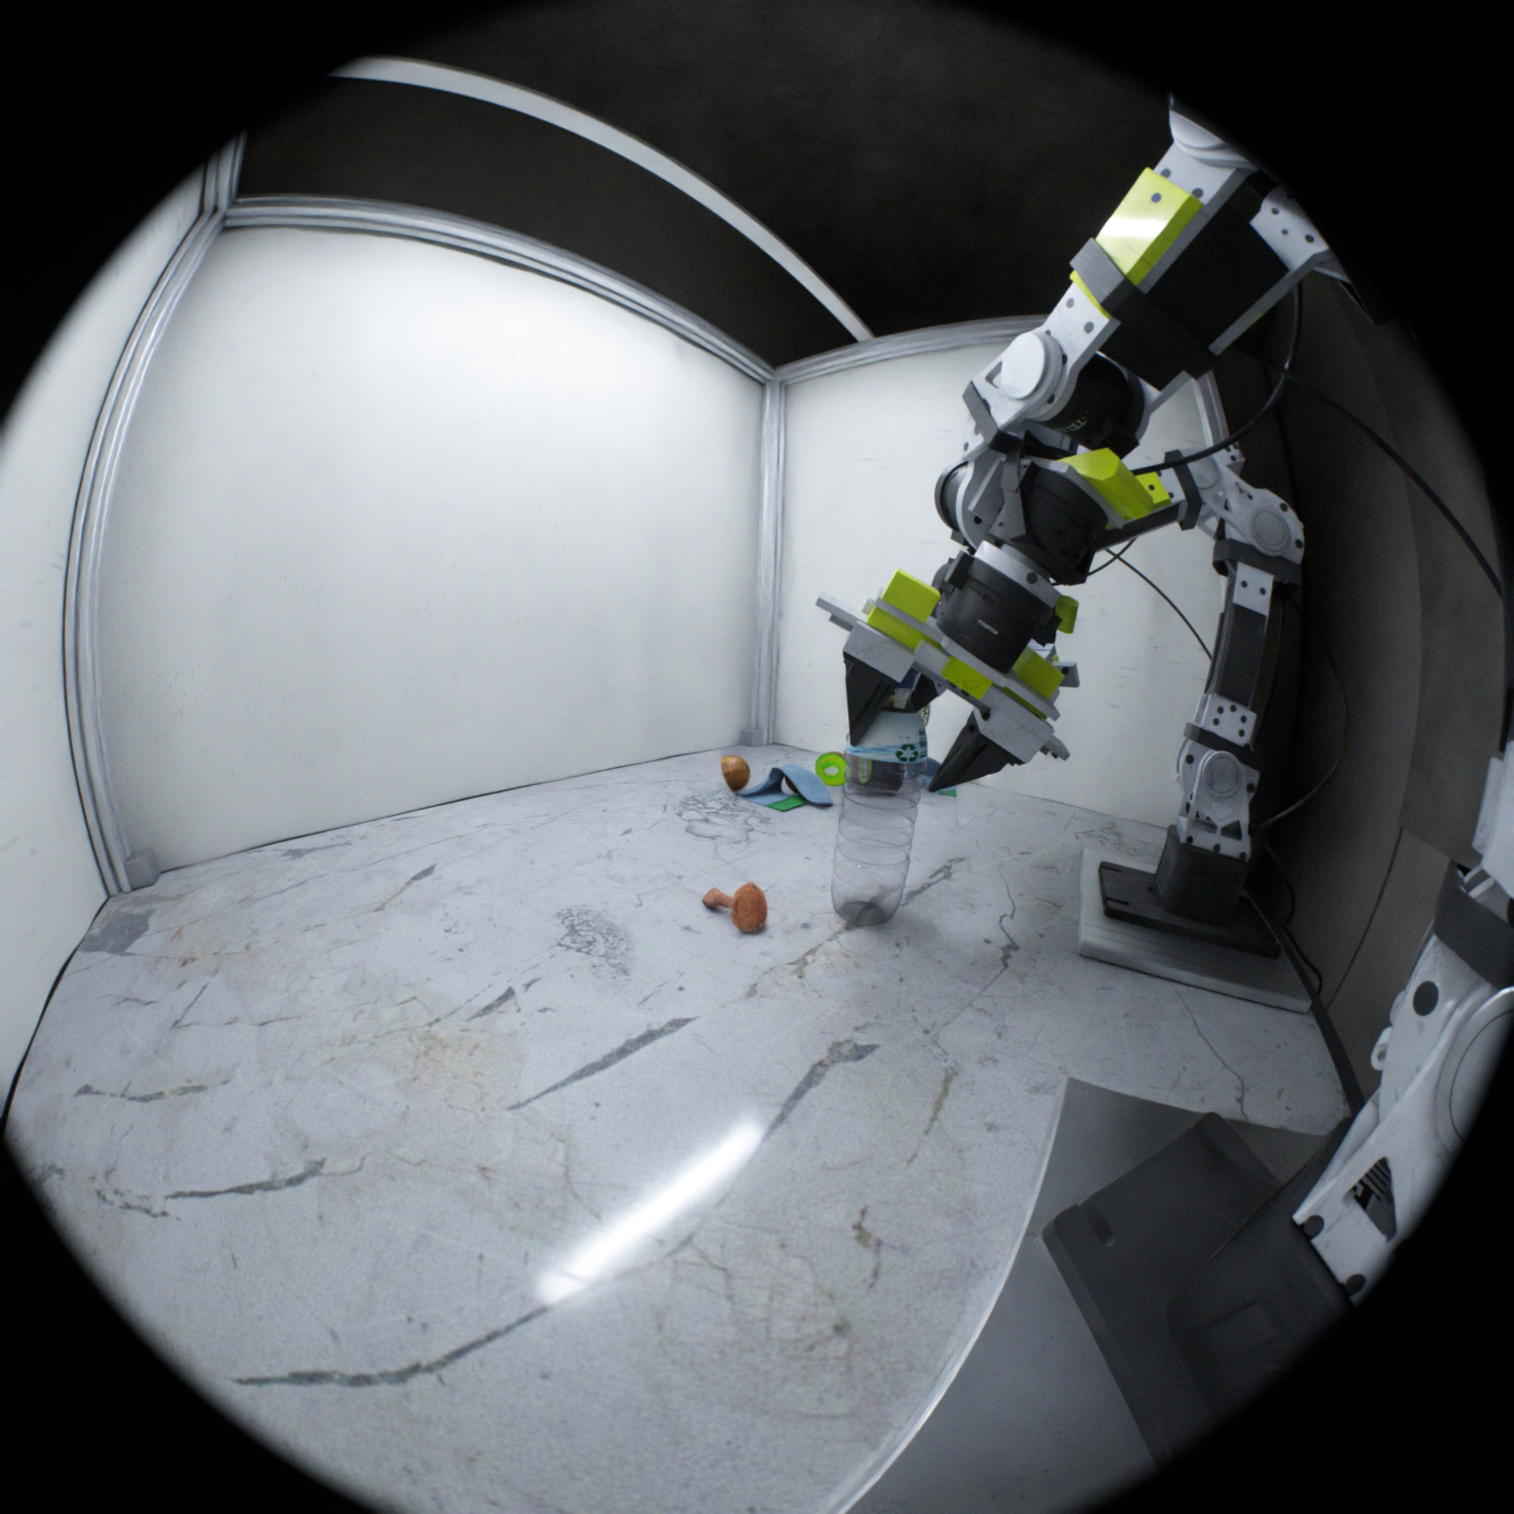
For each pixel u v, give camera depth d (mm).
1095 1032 207
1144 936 276
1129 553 524
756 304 822
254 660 340
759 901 345
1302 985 151
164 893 224
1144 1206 77
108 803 173
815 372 789
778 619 1046
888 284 875
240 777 348
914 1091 192
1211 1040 163
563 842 491
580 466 618
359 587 427
